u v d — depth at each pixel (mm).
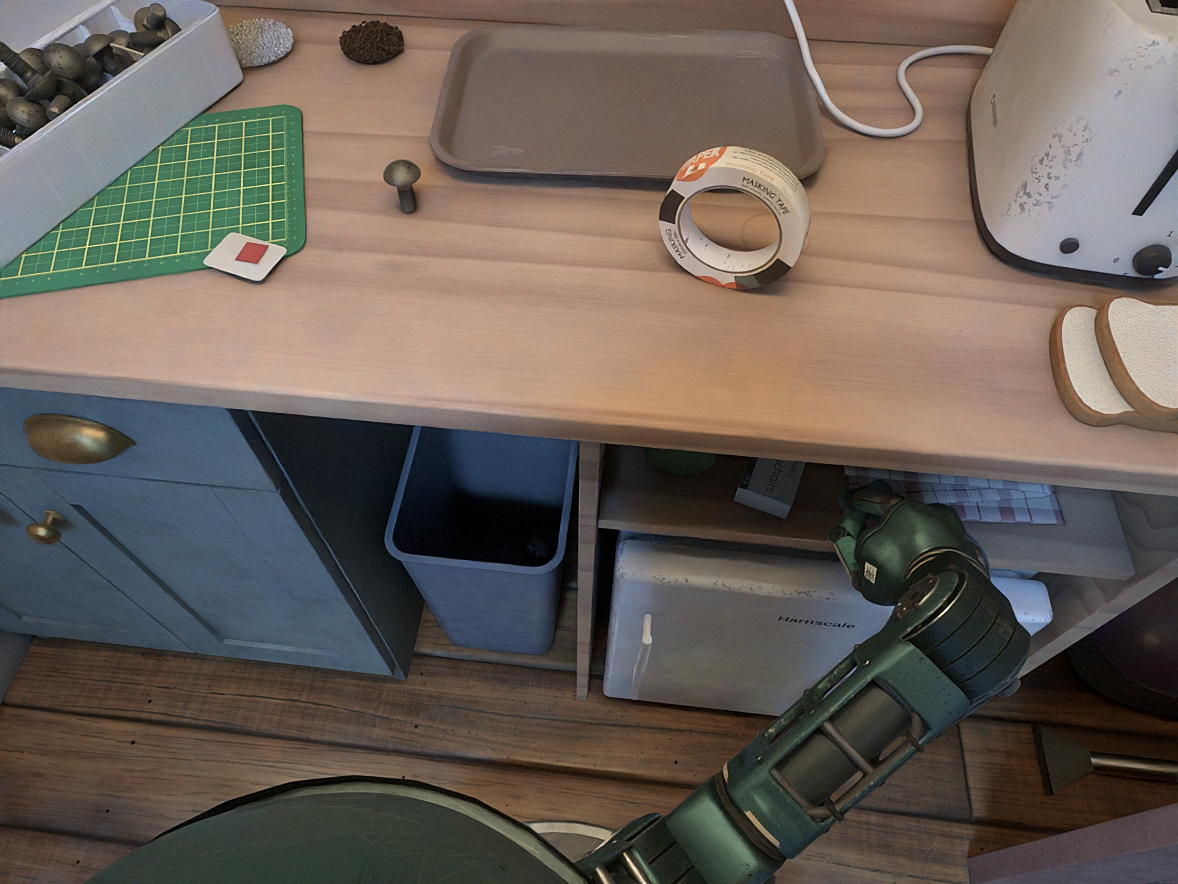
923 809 1213
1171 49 492
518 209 688
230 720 1290
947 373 585
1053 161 571
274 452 738
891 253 656
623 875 452
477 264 651
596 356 596
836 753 491
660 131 743
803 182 707
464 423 586
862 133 746
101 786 1235
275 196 695
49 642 1365
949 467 562
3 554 1010
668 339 605
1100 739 1268
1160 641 1156
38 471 781
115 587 1045
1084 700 1303
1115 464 541
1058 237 604
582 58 812
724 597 884
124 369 591
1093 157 551
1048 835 1192
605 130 744
